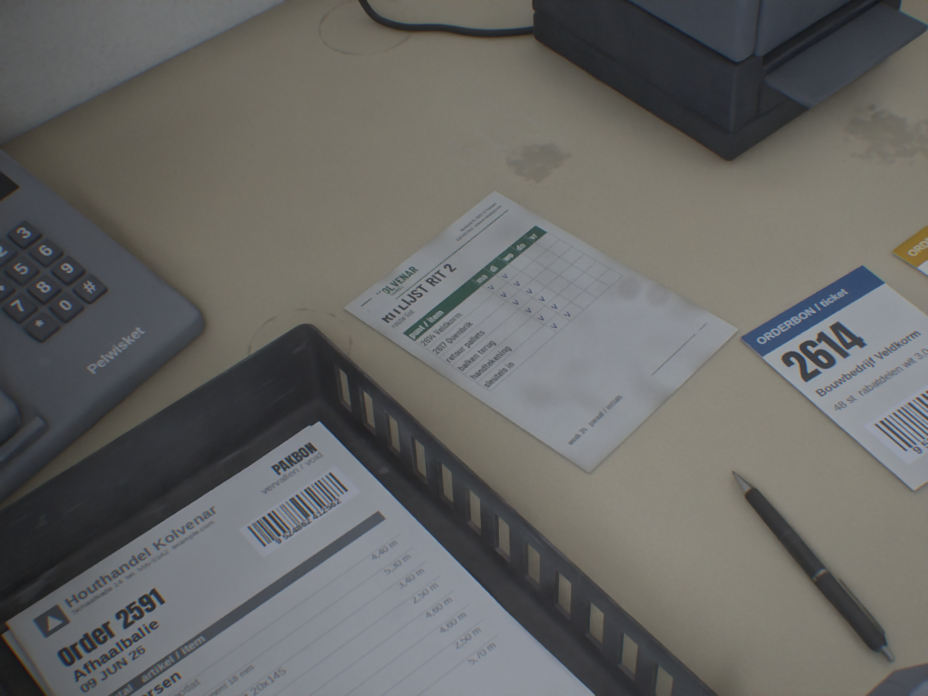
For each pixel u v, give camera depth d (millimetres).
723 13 926
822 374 870
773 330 897
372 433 842
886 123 1030
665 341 899
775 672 739
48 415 860
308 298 946
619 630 705
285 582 784
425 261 962
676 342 898
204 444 835
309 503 820
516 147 1037
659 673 743
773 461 831
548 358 895
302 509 817
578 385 879
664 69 1006
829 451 833
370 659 749
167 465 824
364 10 1150
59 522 790
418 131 1057
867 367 872
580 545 800
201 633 766
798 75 968
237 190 1024
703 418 856
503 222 983
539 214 987
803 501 811
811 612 762
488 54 1116
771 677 737
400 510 813
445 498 805
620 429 853
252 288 956
